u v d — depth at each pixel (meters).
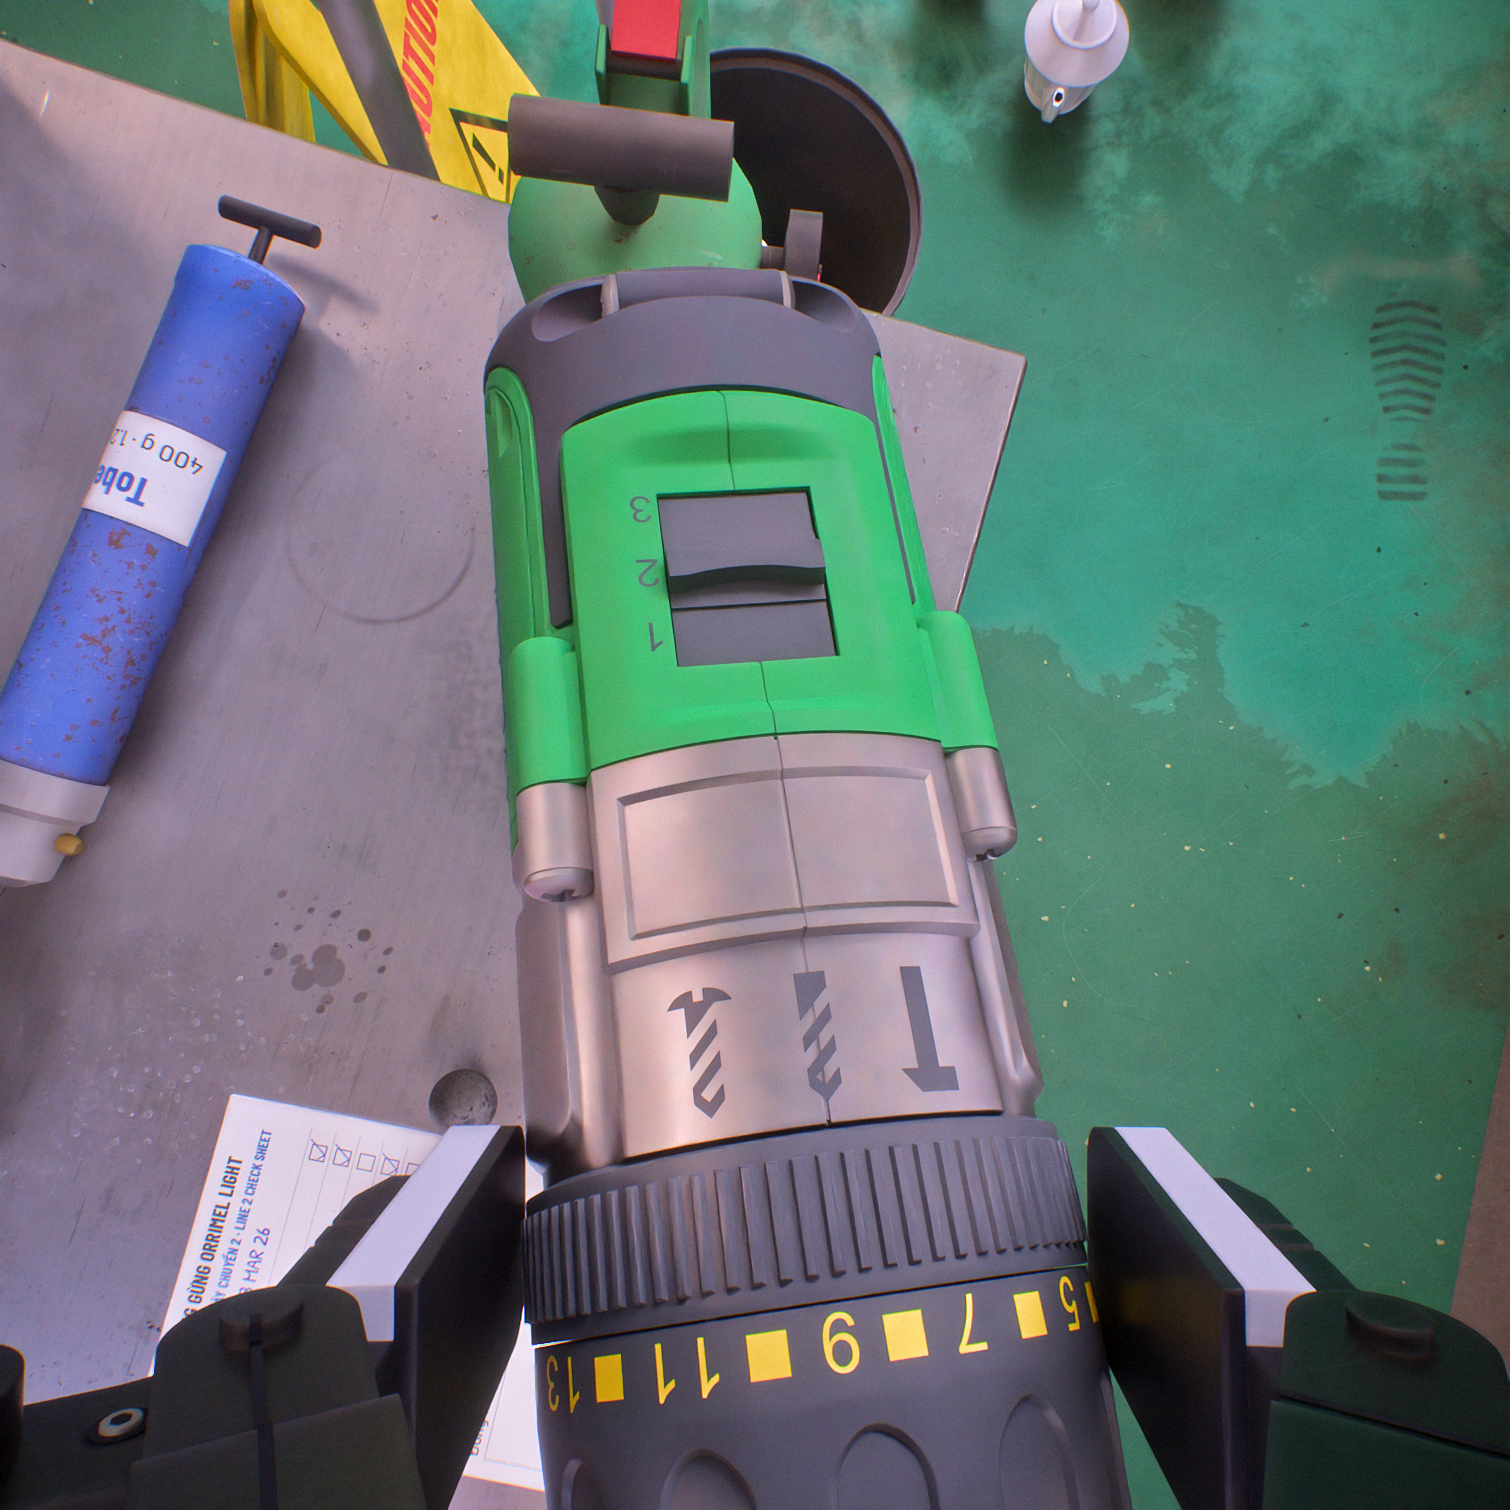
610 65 0.399
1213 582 1.534
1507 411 1.564
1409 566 1.544
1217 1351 0.091
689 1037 0.111
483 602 0.634
